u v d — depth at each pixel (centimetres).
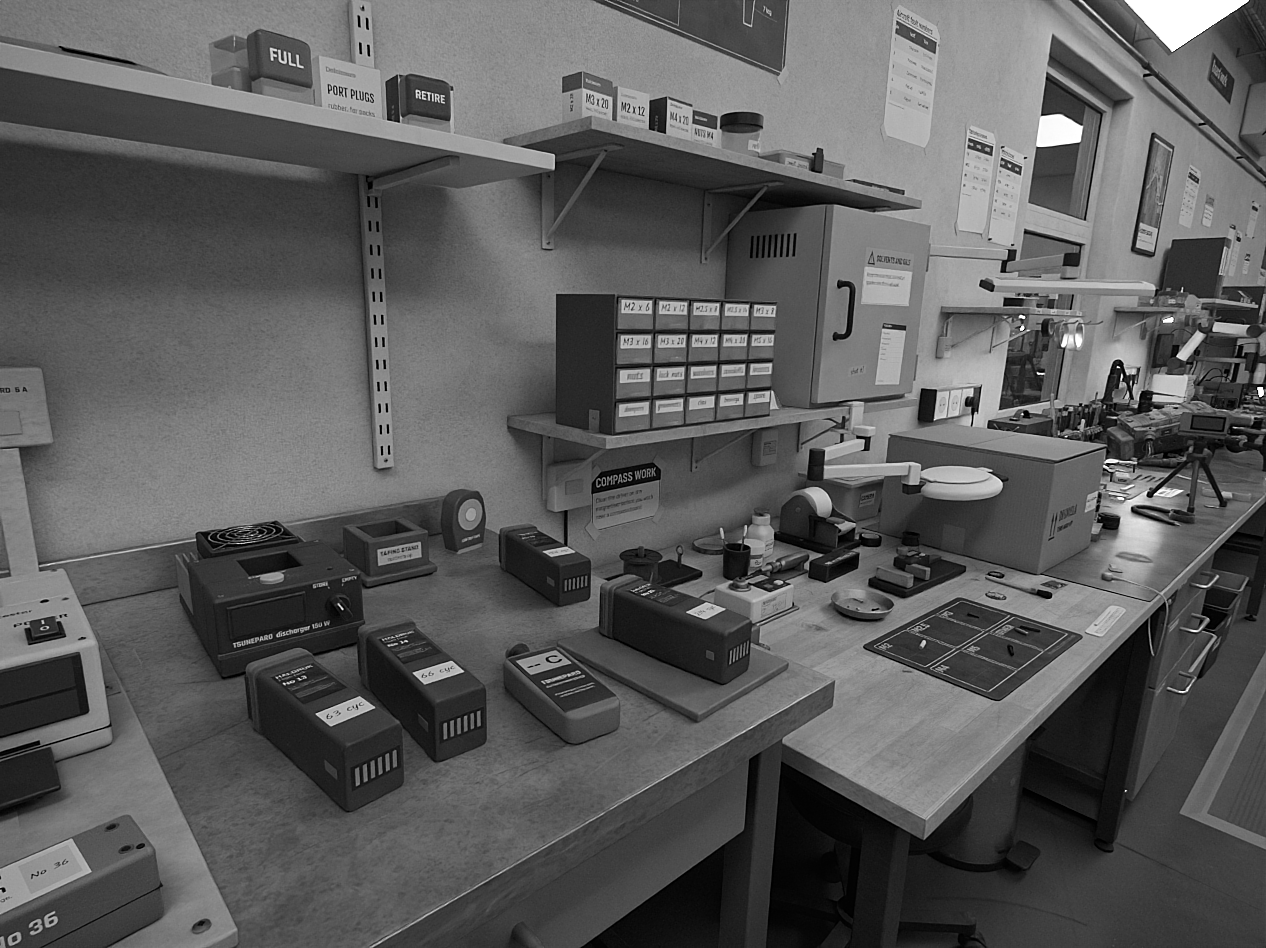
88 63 59.7
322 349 102.2
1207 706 248.4
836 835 123.9
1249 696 255.7
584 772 58.5
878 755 85.7
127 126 74.4
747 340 125.3
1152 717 176.2
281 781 56.4
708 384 122.9
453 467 119.8
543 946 52.4
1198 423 202.8
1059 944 151.8
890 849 81.5
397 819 52.6
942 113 204.8
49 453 83.7
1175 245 381.2
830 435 196.2
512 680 69.0
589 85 105.9
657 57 132.7
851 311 139.7
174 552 92.6
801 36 158.4
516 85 114.8
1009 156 238.5
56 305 81.7
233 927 41.7
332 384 104.0
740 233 151.6
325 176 98.2
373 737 53.2
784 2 152.7
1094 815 185.3
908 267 157.8
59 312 82.0
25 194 78.2
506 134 115.2
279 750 60.2
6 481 78.5
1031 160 251.0
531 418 122.8
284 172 94.8
